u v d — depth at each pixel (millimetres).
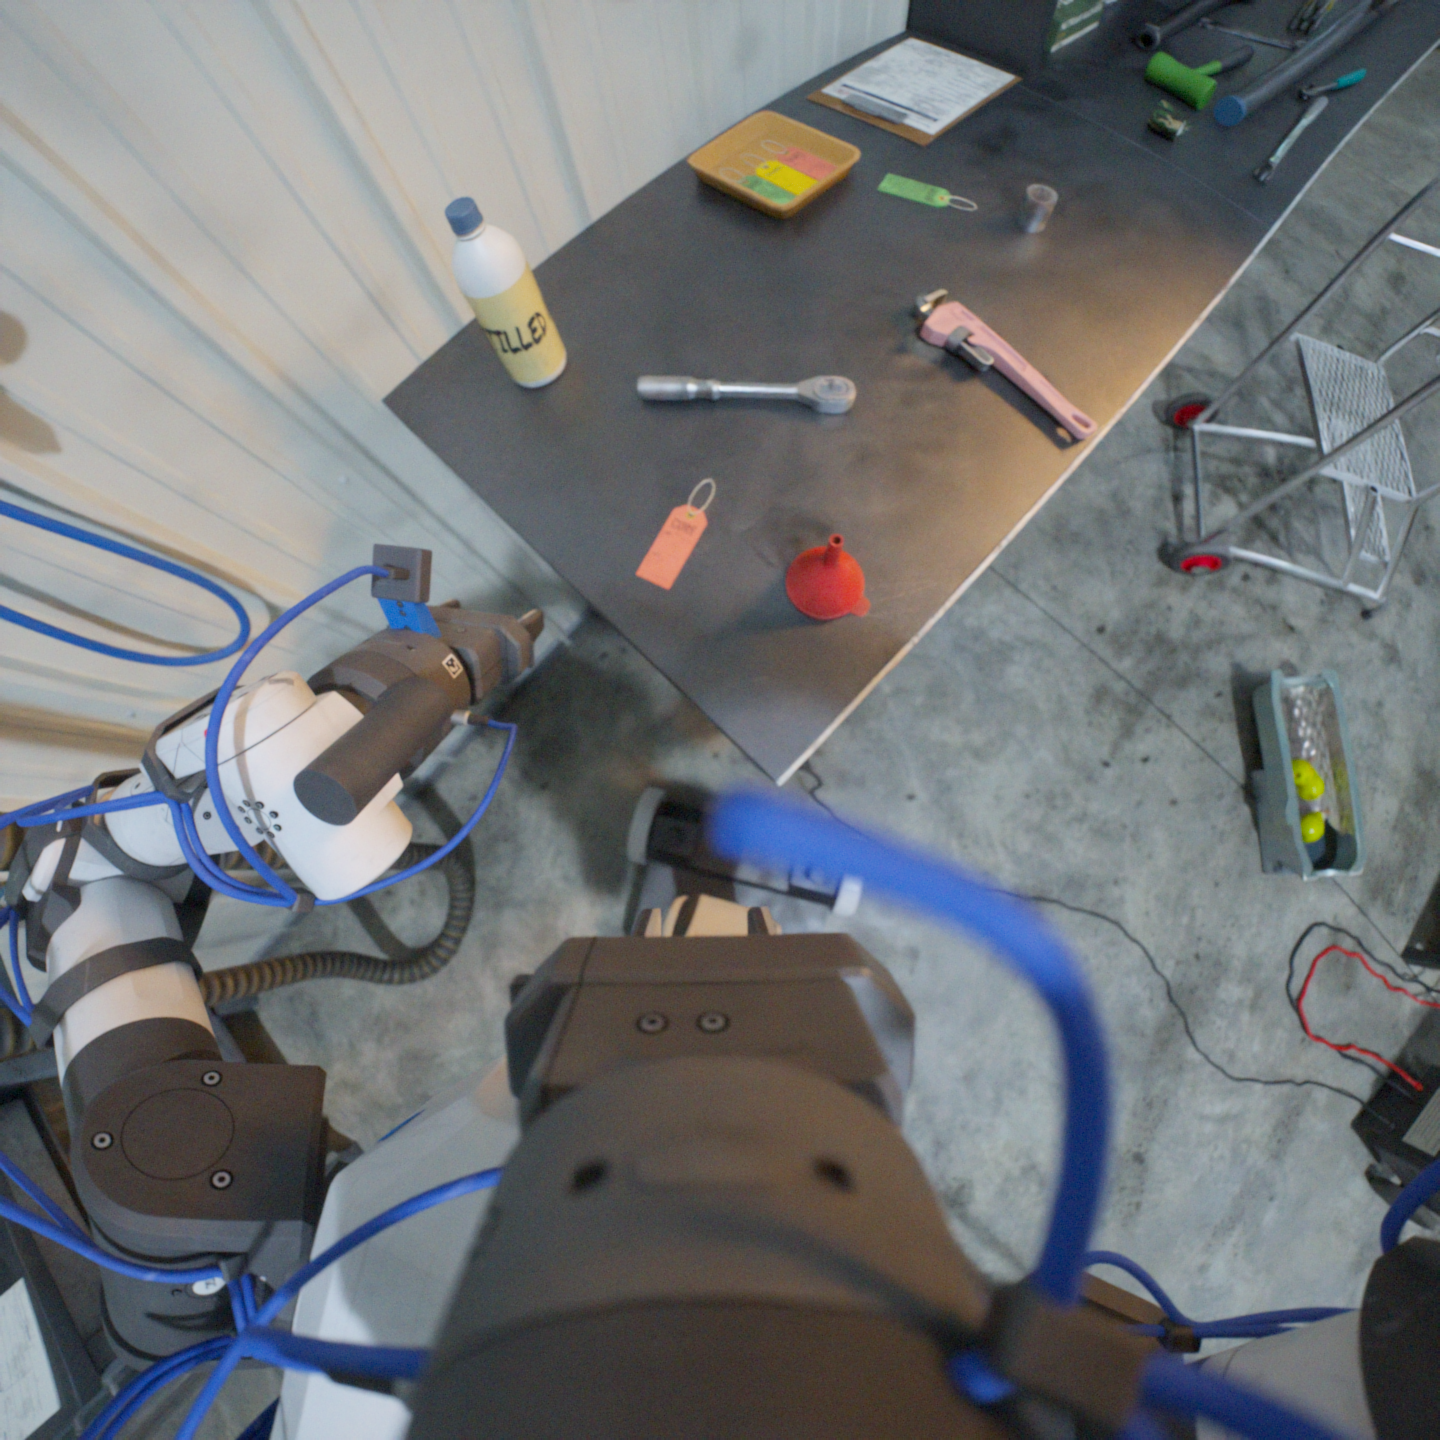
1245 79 699
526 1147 85
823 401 598
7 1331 577
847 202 686
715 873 1307
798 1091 85
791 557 586
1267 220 619
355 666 314
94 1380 570
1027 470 576
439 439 674
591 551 614
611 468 634
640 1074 89
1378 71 680
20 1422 547
